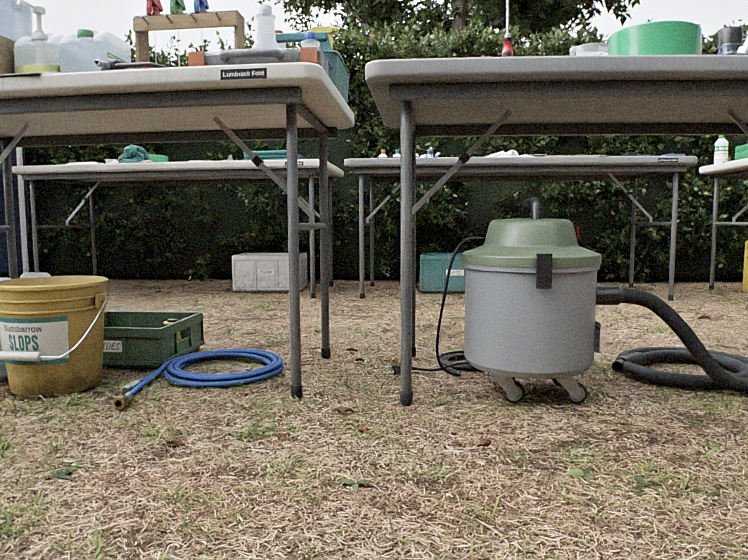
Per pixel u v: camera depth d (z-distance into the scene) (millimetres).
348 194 3967
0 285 1387
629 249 3840
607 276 3828
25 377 1313
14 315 1286
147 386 1432
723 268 3798
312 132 1716
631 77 1113
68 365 1339
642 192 3718
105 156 3983
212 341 1977
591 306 1234
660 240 3816
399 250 3976
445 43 3726
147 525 765
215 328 2231
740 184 3712
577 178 3499
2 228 1764
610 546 707
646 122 1619
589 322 1231
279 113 1489
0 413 1213
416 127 1688
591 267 1207
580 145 3799
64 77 1200
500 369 1228
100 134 1774
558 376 1210
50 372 1319
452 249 3944
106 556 692
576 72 1111
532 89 1153
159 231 4049
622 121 1607
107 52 1628
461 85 1164
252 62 1204
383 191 3884
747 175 3310
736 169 3028
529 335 1193
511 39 1315
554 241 1217
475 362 1283
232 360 1698
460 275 3256
